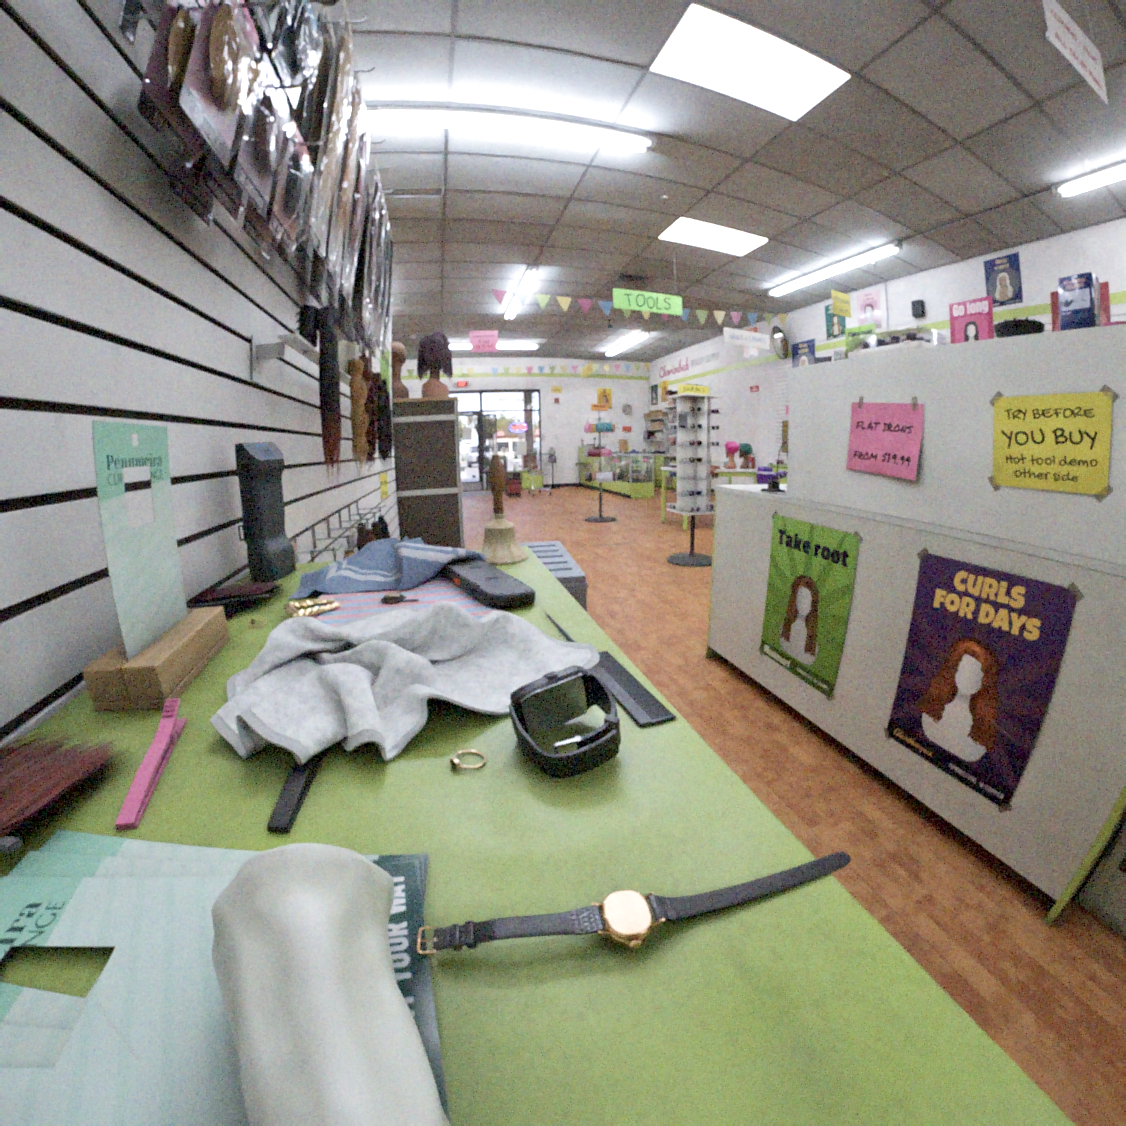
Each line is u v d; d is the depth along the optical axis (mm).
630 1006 104
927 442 1029
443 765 231
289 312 814
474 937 121
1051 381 672
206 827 160
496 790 213
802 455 1537
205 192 376
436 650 353
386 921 108
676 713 281
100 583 294
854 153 2548
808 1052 81
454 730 265
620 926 126
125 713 236
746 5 1435
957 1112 55
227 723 227
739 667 2024
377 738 223
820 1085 71
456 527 3126
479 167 3117
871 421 1211
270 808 181
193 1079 62
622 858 168
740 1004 100
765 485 2158
